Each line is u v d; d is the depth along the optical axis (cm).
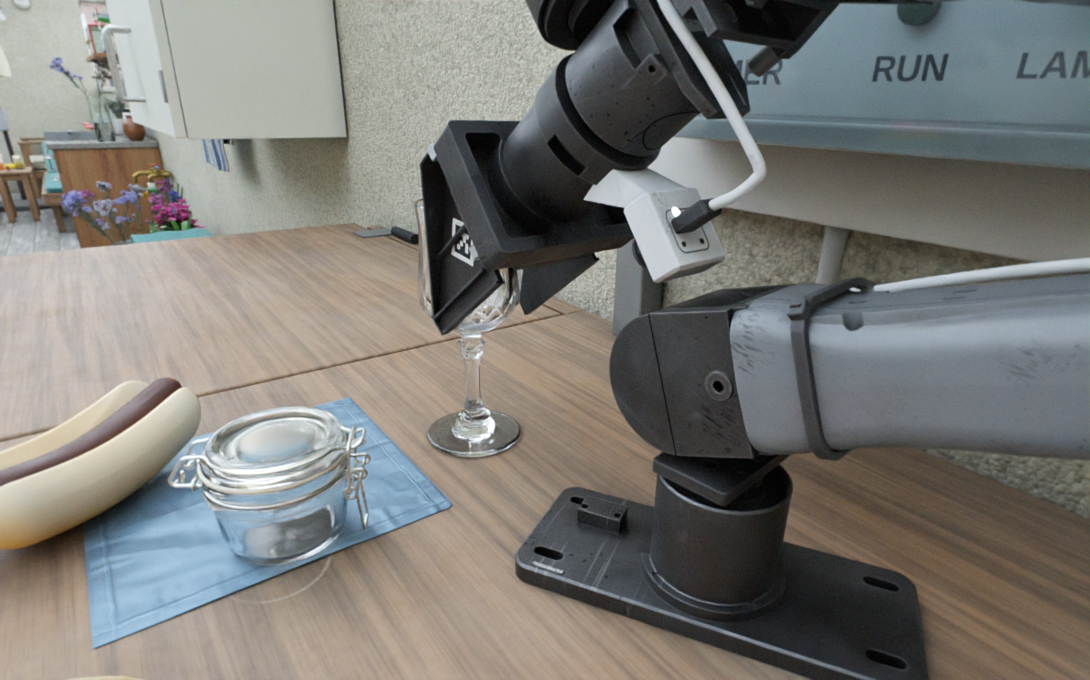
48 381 51.1
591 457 42.1
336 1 111.6
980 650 27.7
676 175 51.4
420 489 38.1
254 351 58.1
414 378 53.3
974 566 32.9
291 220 167.6
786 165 43.3
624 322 62.4
